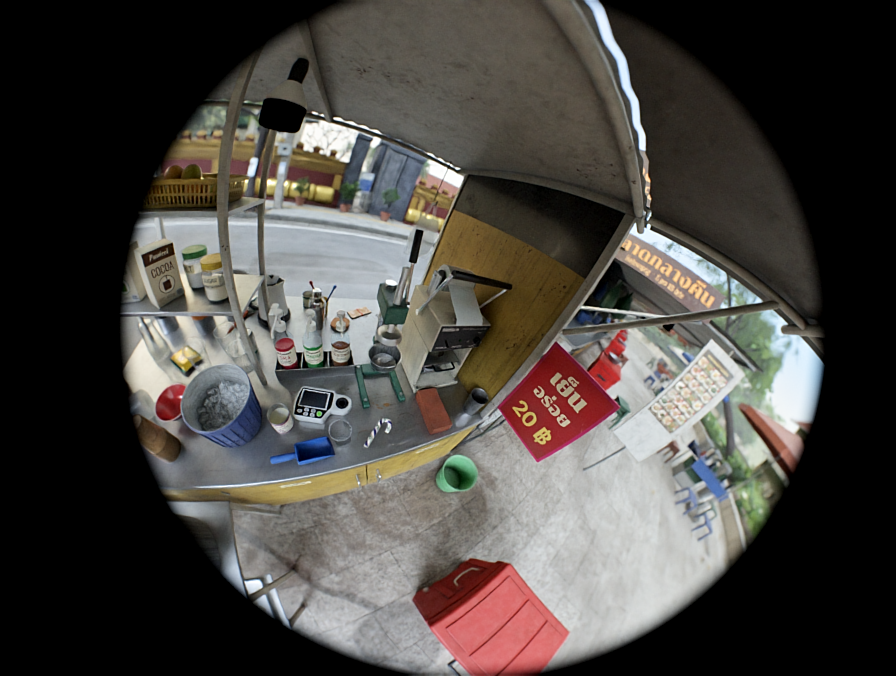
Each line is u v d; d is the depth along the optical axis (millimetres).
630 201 360
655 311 2476
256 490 251
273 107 111
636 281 1745
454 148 651
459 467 1217
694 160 114
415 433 642
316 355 560
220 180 119
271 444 337
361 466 484
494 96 232
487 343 825
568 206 522
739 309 187
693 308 918
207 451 175
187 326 307
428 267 1228
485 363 834
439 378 890
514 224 699
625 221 388
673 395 1083
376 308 1139
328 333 799
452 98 273
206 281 215
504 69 146
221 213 156
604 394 457
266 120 122
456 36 93
